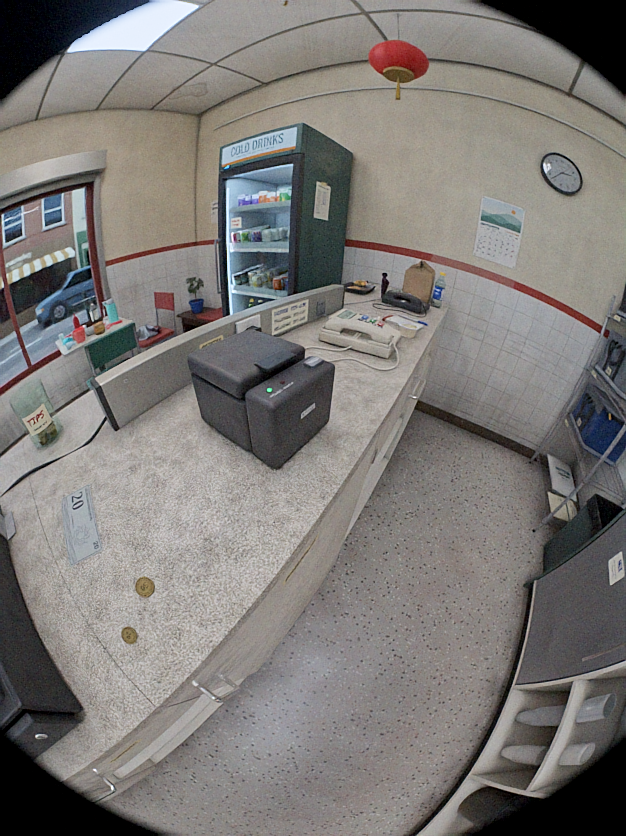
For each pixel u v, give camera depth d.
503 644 0.697
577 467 1.403
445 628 0.834
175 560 0.252
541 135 0.444
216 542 0.280
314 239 1.351
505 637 0.725
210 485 0.346
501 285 1.267
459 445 1.816
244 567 0.260
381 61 0.329
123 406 0.407
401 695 0.601
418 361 0.719
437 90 0.577
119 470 0.341
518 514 1.309
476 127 0.675
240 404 0.335
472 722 0.403
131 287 1.979
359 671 0.710
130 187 1.354
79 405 0.459
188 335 0.508
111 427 0.415
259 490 0.348
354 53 0.460
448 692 0.571
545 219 0.835
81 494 0.290
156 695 0.118
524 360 1.417
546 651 0.445
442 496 1.450
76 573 0.197
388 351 0.670
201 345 0.529
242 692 0.602
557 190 0.647
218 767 0.261
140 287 2.069
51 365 1.509
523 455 1.740
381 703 0.580
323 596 0.992
